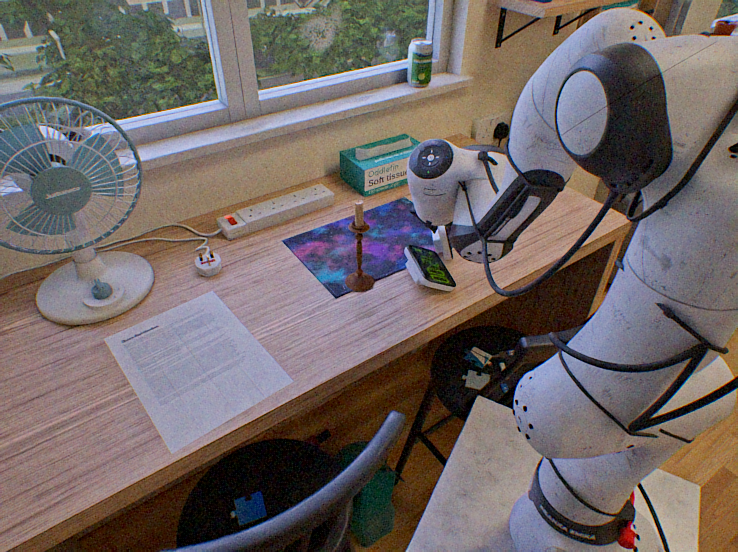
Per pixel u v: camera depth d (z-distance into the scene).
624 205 2.439
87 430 0.790
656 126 0.402
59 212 0.834
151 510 1.722
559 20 1.648
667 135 0.405
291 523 0.723
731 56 0.415
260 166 1.290
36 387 0.852
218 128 1.216
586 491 0.642
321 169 1.406
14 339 0.934
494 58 1.572
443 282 1.023
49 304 0.974
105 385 0.856
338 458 1.736
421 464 1.921
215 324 0.969
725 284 0.423
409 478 1.878
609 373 0.518
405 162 1.348
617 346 0.509
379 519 1.659
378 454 0.808
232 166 1.246
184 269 1.096
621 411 0.521
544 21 1.616
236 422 0.803
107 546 1.677
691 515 0.837
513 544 0.798
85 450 0.764
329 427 2.040
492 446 0.929
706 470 1.920
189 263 1.112
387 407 2.117
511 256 1.145
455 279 1.080
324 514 0.754
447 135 1.626
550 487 0.693
